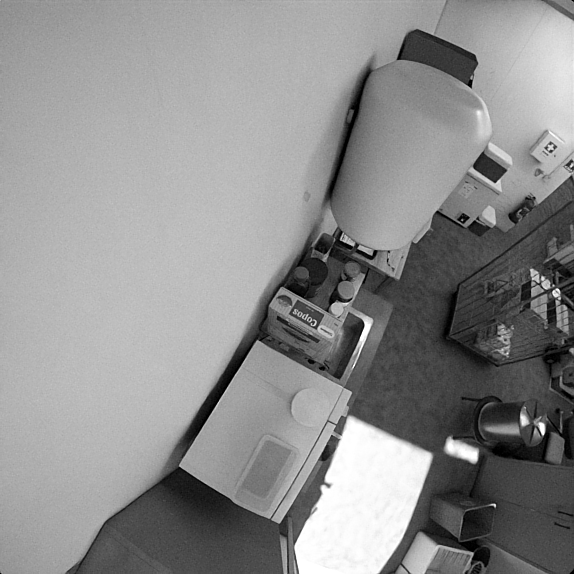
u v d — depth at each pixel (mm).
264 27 155
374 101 452
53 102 73
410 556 1432
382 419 2066
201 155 195
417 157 469
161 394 363
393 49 597
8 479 110
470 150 421
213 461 580
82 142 98
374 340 1460
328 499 1745
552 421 2022
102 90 91
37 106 67
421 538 1496
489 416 1645
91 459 228
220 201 265
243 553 469
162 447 494
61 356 146
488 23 1370
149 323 249
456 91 386
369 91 457
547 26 1050
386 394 2166
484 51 1619
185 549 385
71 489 201
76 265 133
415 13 591
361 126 531
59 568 202
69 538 217
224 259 354
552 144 1812
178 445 635
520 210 2674
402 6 423
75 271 134
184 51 116
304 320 656
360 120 529
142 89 111
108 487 298
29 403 125
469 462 1876
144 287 215
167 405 410
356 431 2014
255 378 686
